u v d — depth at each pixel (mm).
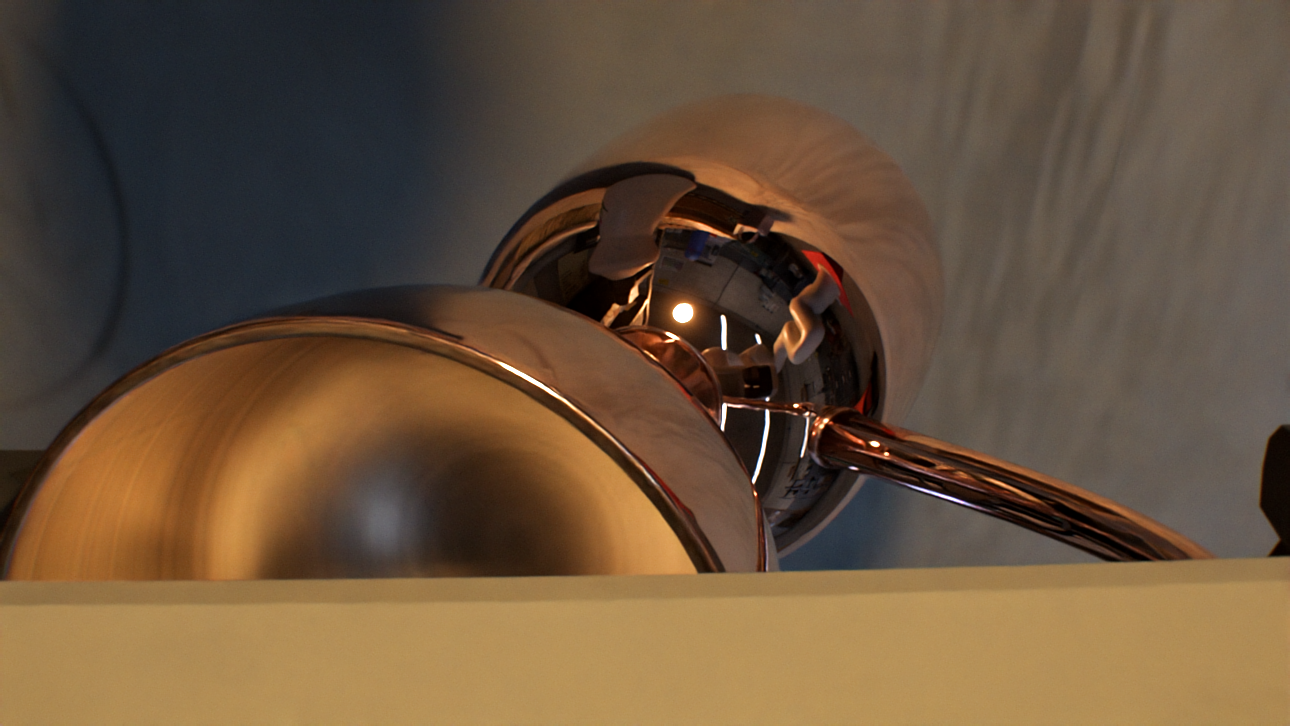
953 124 258
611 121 272
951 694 65
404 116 281
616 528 132
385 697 66
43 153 301
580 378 101
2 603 73
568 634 70
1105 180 255
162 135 294
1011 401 273
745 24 260
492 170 281
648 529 131
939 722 63
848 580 76
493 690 66
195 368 110
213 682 67
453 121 279
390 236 290
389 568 135
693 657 68
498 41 271
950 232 265
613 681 67
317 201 291
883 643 69
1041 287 265
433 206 286
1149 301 261
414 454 133
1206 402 265
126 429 111
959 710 64
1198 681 65
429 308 103
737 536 104
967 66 254
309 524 133
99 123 296
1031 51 251
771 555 112
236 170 293
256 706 65
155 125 293
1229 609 71
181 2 283
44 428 326
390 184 286
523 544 135
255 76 285
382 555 135
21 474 120
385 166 285
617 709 65
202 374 113
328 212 291
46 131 300
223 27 283
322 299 106
